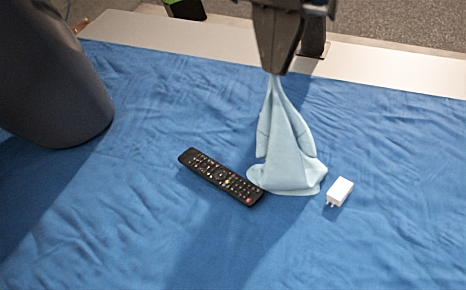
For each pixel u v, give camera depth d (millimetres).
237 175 515
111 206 509
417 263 458
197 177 540
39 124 493
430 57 722
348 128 601
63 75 470
